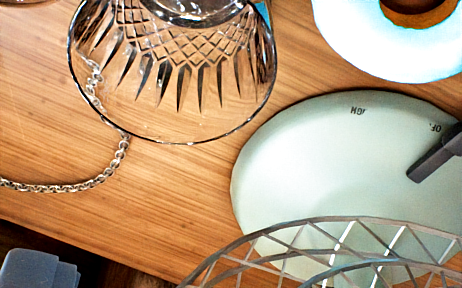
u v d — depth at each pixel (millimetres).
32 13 435
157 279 571
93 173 506
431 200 465
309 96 456
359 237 446
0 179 511
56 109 476
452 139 428
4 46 450
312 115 446
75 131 486
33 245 740
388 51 393
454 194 466
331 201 460
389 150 447
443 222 478
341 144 448
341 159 452
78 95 468
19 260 128
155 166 499
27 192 521
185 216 524
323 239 467
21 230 746
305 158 456
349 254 399
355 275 428
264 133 462
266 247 509
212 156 490
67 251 753
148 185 509
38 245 743
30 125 485
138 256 552
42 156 500
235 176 484
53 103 473
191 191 510
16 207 531
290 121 452
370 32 389
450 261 532
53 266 129
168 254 549
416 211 467
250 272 554
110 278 668
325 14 385
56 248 750
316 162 456
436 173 456
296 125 450
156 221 529
